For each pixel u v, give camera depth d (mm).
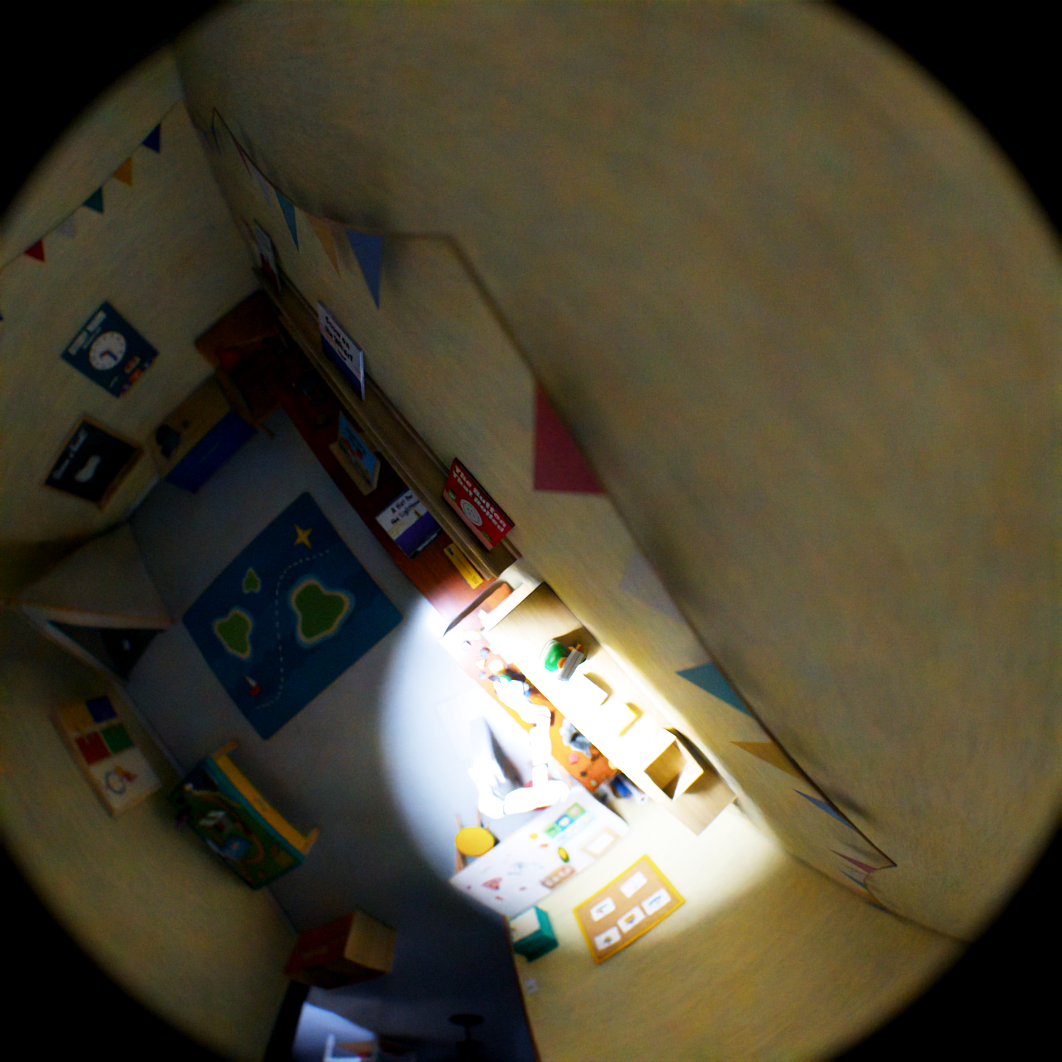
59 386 843
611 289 205
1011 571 72
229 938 936
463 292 335
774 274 119
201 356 1805
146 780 1346
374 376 1000
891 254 67
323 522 2448
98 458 1453
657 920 1153
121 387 1328
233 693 2114
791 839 840
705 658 490
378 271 373
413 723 2345
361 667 2348
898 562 148
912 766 189
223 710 2072
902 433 111
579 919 1437
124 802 1004
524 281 259
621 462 344
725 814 1567
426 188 238
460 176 204
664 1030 450
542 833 1867
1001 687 83
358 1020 1359
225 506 2321
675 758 1030
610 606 704
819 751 353
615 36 57
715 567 328
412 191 253
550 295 251
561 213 181
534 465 419
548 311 267
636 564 405
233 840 1466
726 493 253
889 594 164
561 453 356
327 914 1839
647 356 225
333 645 2332
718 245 130
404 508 1665
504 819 2319
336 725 2242
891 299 80
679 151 101
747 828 1367
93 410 1211
